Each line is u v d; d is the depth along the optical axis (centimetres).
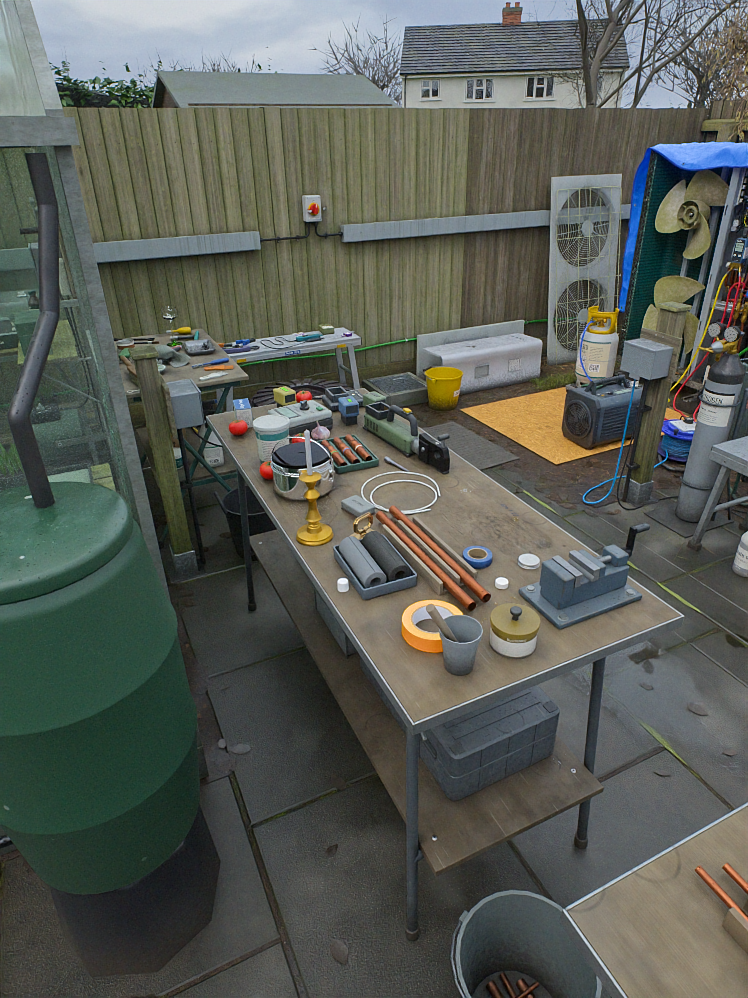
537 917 134.1
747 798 178.8
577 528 304.6
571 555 128.4
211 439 294.0
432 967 143.8
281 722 205.2
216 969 144.5
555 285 498.3
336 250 432.4
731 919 68.8
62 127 104.7
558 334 545.5
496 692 108.9
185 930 147.3
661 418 303.5
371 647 118.7
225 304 416.1
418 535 147.3
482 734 144.1
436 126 425.1
